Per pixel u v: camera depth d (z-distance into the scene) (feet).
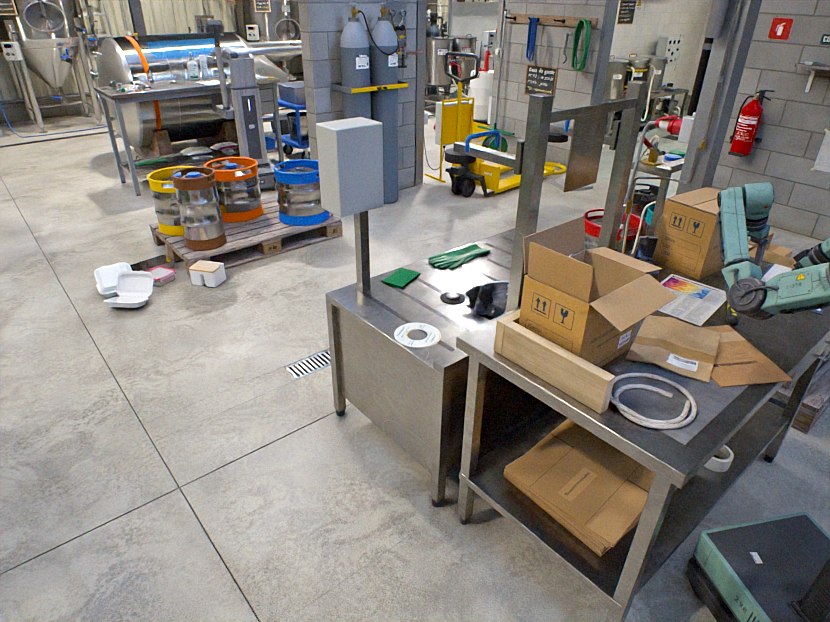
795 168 14.332
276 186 13.276
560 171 19.218
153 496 6.823
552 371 4.567
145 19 28.362
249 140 16.197
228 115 15.835
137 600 5.640
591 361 4.675
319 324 10.409
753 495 6.944
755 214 4.574
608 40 17.420
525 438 6.648
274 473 7.190
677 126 7.395
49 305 10.897
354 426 7.992
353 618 5.527
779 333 5.378
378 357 6.789
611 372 4.791
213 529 6.421
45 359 9.305
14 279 11.857
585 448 6.217
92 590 5.720
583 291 4.250
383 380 6.878
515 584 5.872
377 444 7.681
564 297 4.405
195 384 8.782
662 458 3.904
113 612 5.520
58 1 22.301
